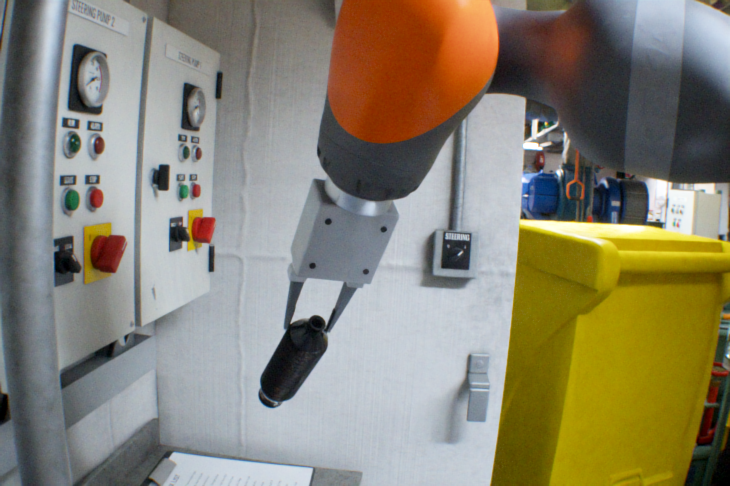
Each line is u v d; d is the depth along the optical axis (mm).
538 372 2001
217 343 1254
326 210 540
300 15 1156
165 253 927
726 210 6185
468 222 1166
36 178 189
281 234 1211
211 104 1076
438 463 1229
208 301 1245
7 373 195
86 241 679
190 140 993
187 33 1186
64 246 630
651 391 1992
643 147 365
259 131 1192
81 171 659
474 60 433
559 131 6482
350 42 440
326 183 550
